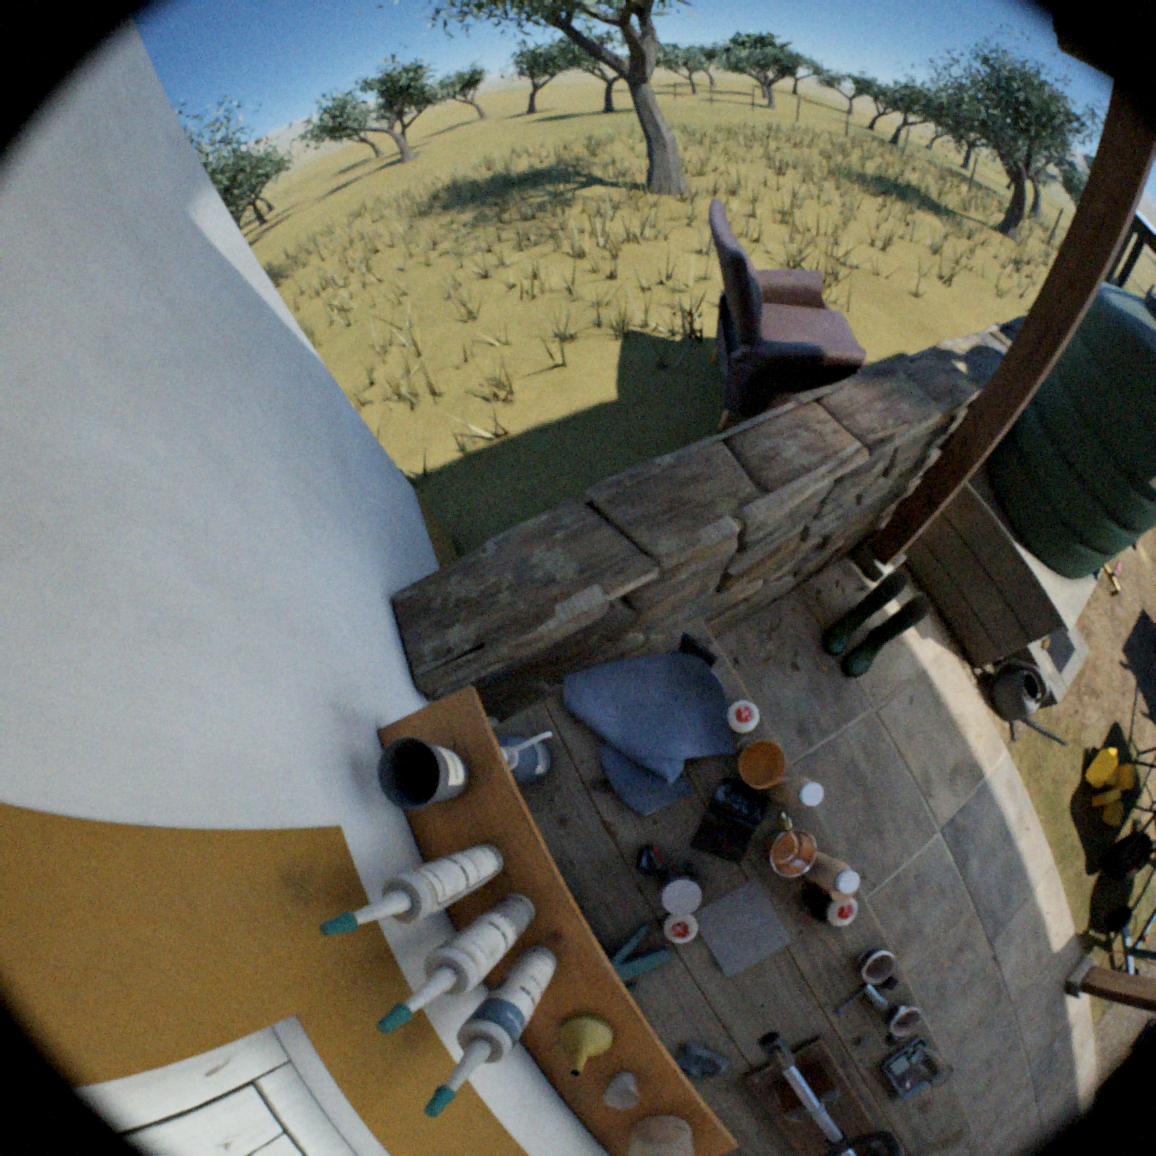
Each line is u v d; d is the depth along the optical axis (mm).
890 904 1126
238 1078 86
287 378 755
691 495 900
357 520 902
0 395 87
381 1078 167
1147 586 1318
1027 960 755
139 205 233
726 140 6101
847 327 1763
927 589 1632
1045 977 651
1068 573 938
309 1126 90
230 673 329
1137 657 1186
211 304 466
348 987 227
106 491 219
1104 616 1360
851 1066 418
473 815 505
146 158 211
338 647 582
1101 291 442
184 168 337
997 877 1029
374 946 294
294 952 207
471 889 376
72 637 154
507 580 868
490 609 843
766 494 902
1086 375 594
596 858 747
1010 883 992
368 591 796
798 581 1656
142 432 281
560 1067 329
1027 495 973
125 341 252
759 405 1907
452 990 244
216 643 326
